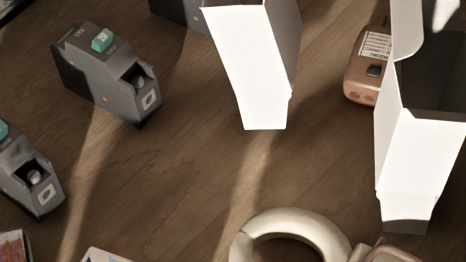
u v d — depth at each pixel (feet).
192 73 2.580
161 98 2.480
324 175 2.355
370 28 2.466
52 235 2.329
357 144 2.399
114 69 2.367
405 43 1.811
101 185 2.399
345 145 2.400
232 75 2.304
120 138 2.478
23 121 2.539
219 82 2.553
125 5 2.747
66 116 2.535
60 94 2.580
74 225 2.340
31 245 2.318
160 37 2.664
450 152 2.009
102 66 2.359
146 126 2.492
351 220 2.276
